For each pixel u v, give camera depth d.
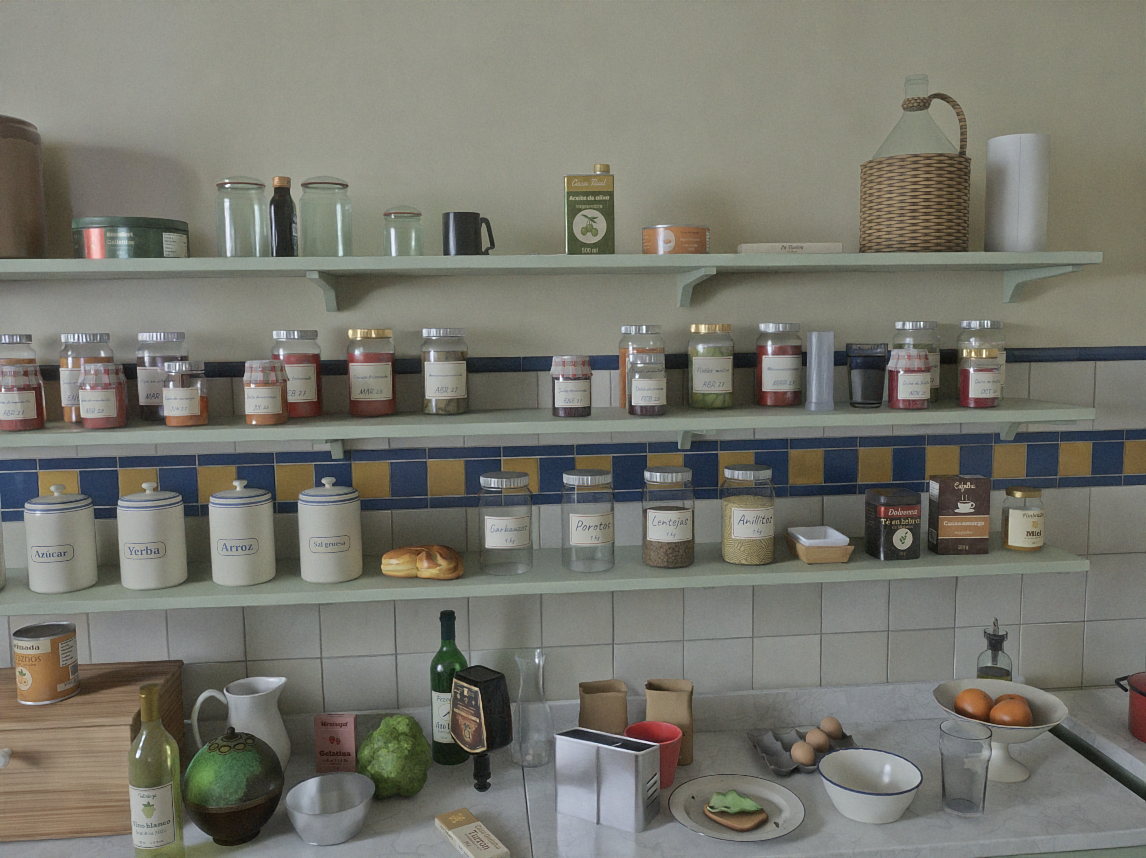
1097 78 2.031
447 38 1.892
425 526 1.977
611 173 1.950
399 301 1.934
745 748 1.971
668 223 1.972
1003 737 1.772
